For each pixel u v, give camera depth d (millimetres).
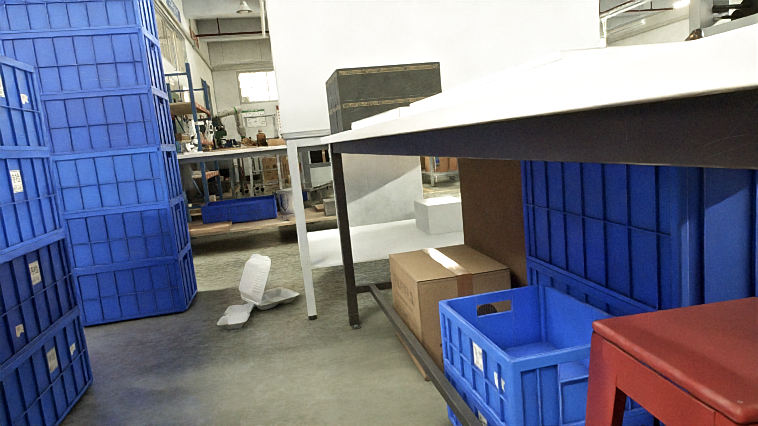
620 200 1091
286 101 2127
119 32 2361
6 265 1380
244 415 1510
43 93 2329
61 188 2399
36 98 1679
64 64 2339
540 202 1437
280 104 2125
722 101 276
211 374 1816
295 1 2085
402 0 2159
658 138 325
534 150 479
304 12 2096
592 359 766
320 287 2791
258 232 4906
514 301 1363
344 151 1733
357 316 2156
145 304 2537
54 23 2311
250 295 2451
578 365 1239
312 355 1894
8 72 1525
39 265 1560
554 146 445
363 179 3457
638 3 7691
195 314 2530
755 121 259
